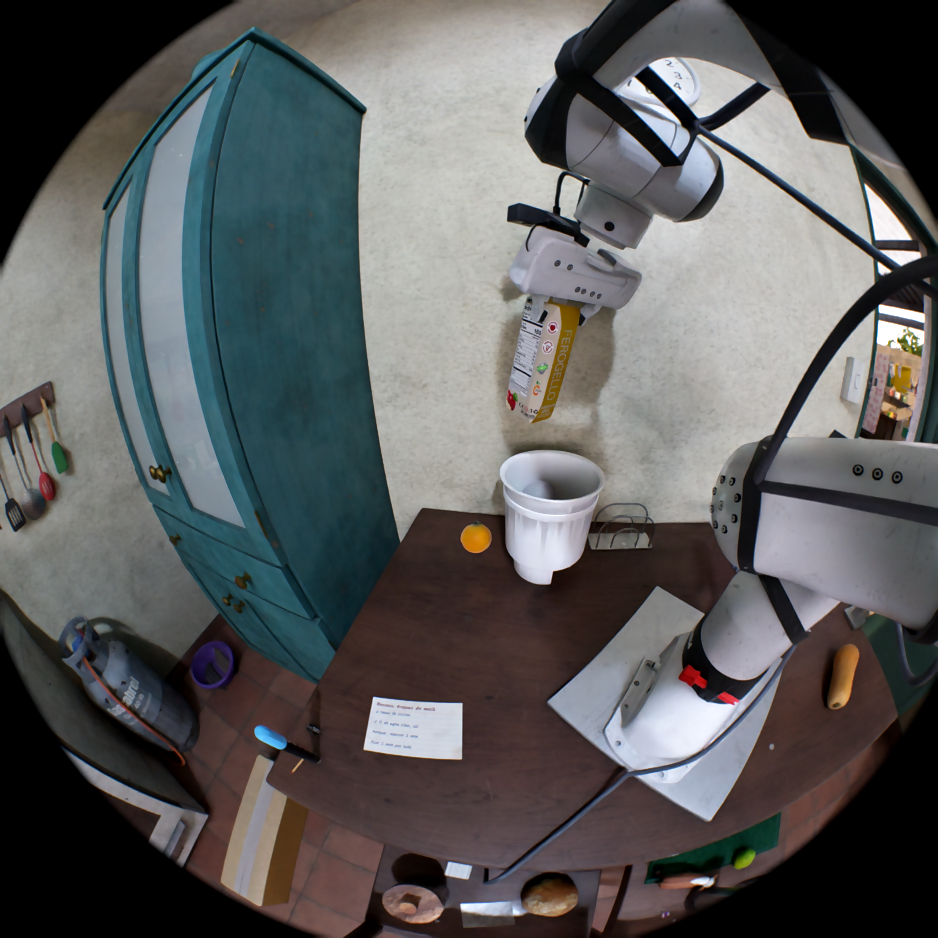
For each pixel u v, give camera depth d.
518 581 0.533
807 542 0.101
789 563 0.113
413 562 0.585
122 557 0.538
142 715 0.251
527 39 0.214
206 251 0.210
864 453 0.076
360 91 0.327
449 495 0.746
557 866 0.090
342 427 0.562
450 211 0.468
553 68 0.260
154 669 0.519
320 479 0.501
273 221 0.294
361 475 0.642
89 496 0.422
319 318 0.454
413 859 0.172
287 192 0.295
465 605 0.485
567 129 0.129
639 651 0.356
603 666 0.346
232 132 0.145
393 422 0.690
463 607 0.481
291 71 0.143
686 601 0.432
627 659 0.348
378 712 0.297
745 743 0.157
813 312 0.352
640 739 0.208
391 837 0.130
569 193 0.412
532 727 0.281
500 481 0.700
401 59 0.271
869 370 0.324
